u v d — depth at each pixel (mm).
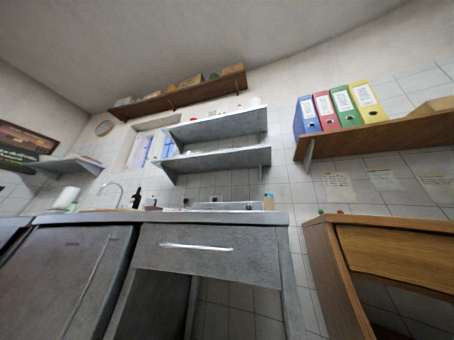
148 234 533
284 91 1416
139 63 1757
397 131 775
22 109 2002
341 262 467
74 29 1584
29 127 2017
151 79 1914
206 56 1633
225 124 1235
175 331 789
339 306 517
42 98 2148
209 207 758
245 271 389
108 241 533
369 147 898
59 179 2012
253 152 971
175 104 1851
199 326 871
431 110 772
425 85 1043
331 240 494
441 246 434
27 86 2069
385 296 717
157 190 1407
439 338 664
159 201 1342
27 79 2082
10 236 759
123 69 1839
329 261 527
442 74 1044
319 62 1421
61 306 529
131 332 572
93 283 525
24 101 2026
